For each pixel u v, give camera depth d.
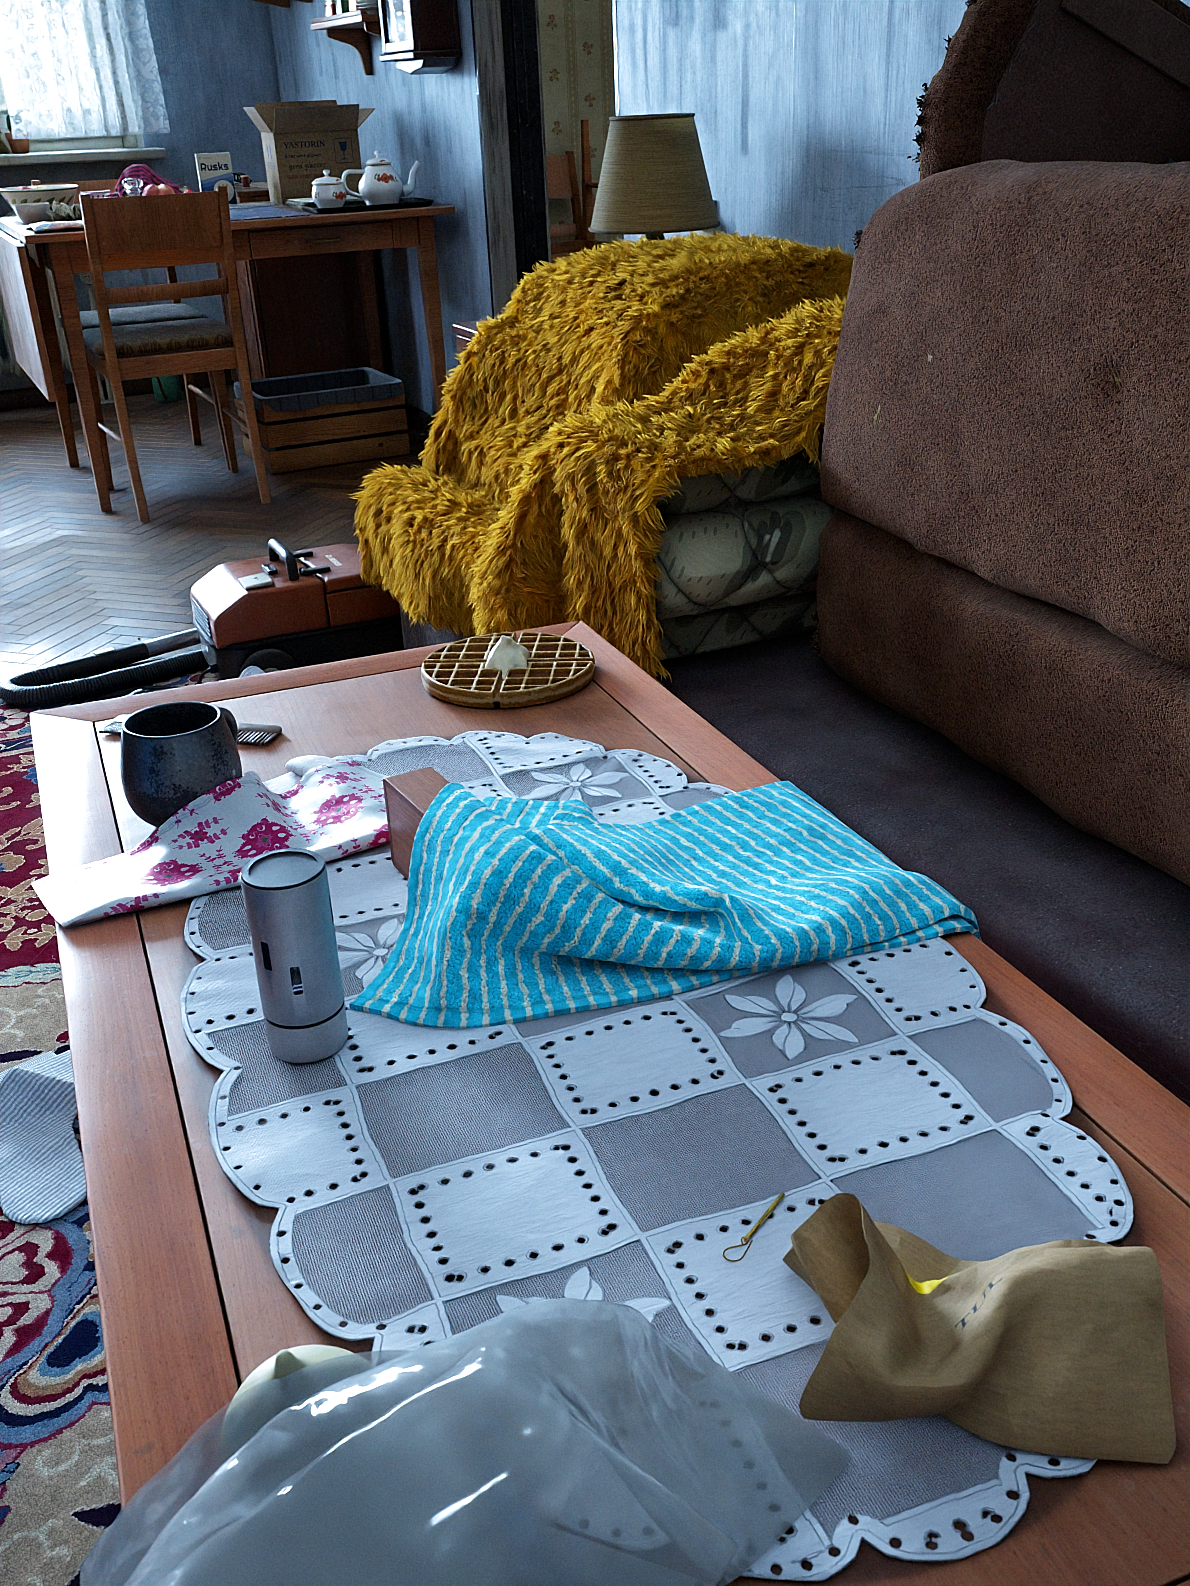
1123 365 1.204
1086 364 1.241
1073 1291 0.628
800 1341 0.685
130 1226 0.778
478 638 1.547
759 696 1.748
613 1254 0.741
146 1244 0.765
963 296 1.394
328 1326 0.705
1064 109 1.581
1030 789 1.429
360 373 4.906
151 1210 0.788
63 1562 1.171
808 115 2.701
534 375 2.384
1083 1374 0.619
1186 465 1.145
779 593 1.831
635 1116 0.839
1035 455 1.307
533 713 1.398
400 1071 0.884
